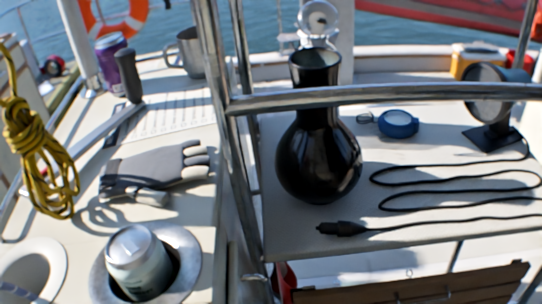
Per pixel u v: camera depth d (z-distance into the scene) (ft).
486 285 2.462
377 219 2.144
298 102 1.414
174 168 1.667
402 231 2.084
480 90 1.440
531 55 8.307
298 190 2.043
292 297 2.380
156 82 2.376
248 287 1.966
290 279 3.562
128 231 1.340
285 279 3.537
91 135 1.876
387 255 5.169
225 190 1.855
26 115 1.242
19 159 4.734
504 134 2.588
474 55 7.579
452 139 2.599
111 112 2.174
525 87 1.450
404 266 5.046
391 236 2.065
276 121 2.783
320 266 5.095
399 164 2.435
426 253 5.165
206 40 1.180
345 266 5.081
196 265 1.405
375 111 2.832
